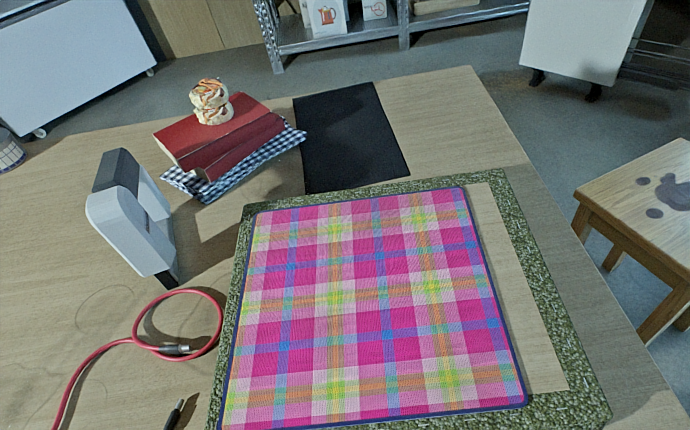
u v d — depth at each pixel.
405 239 0.490
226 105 0.630
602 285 0.478
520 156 0.638
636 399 0.395
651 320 0.871
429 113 0.740
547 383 0.367
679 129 1.656
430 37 2.426
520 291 0.430
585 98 1.846
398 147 0.686
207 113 0.620
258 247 0.510
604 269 1.281
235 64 2.497
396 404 0.368
